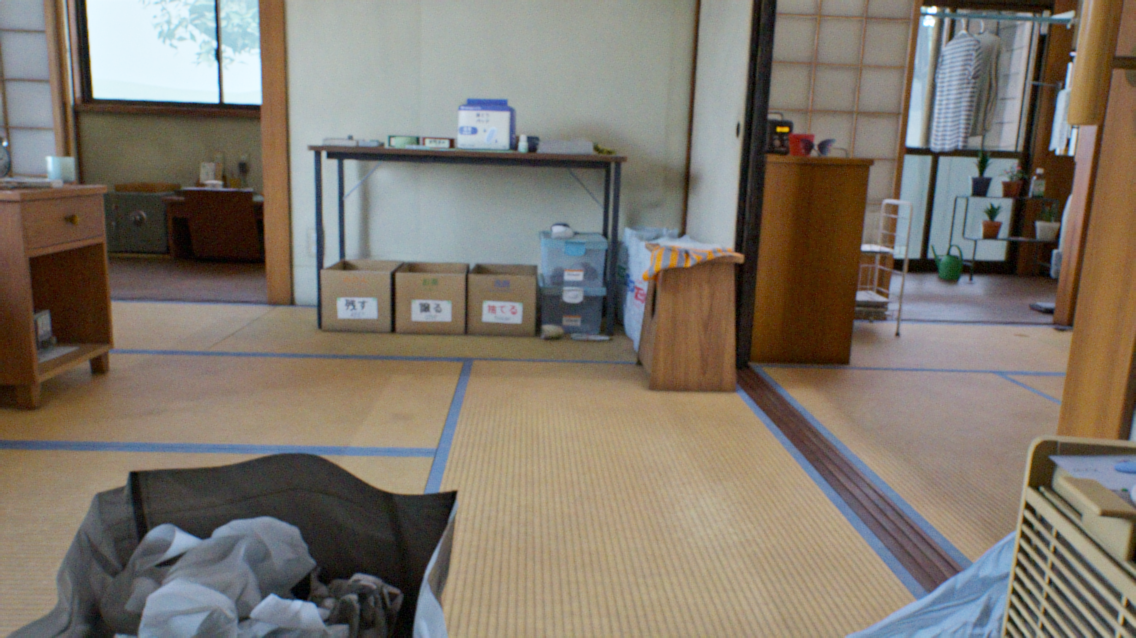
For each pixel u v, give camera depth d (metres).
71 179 2.518
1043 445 0.667
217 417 2.292
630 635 1.319
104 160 5.679
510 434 2.240
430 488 1.862
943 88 5.692
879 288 3.937
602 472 1.995
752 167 2.896
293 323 3.536
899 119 3.927
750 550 1.622
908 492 1.940
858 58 3.867
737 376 2.941
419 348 3.172
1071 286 4.079
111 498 0.748
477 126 3.477
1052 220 5.683
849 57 3.864
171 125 5.653
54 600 1.359
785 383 2.860
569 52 3.773
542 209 3.904
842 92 3.894
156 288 4.252
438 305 3.393
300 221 3.868
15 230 2.192
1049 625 0.625
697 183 3.679
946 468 2.105
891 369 3.110
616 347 3.308
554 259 3.952
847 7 3.820
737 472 2.026
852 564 1.580
